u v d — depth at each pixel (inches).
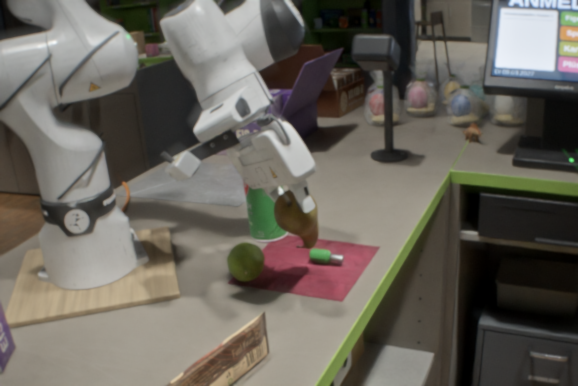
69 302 35.61
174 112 157.30
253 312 34.19
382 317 61.10
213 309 34.73
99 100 147.87
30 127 32.39
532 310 62.25
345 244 41.07
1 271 40.96
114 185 158.63
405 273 57.81
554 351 59.68
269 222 41.57
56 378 29.52
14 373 30.01
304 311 33.96
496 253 84.14
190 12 29.19
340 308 34.01
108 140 152.55
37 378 29.57
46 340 32.71
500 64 52.45
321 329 32.27
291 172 29.49
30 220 155.80
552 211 51.43
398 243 40.88
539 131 61.00
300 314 33.71
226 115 28.93
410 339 61.00
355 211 46.21
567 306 60.37
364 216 45.26
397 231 42.58
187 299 35.91
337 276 37.22
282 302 34.97
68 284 36.96
